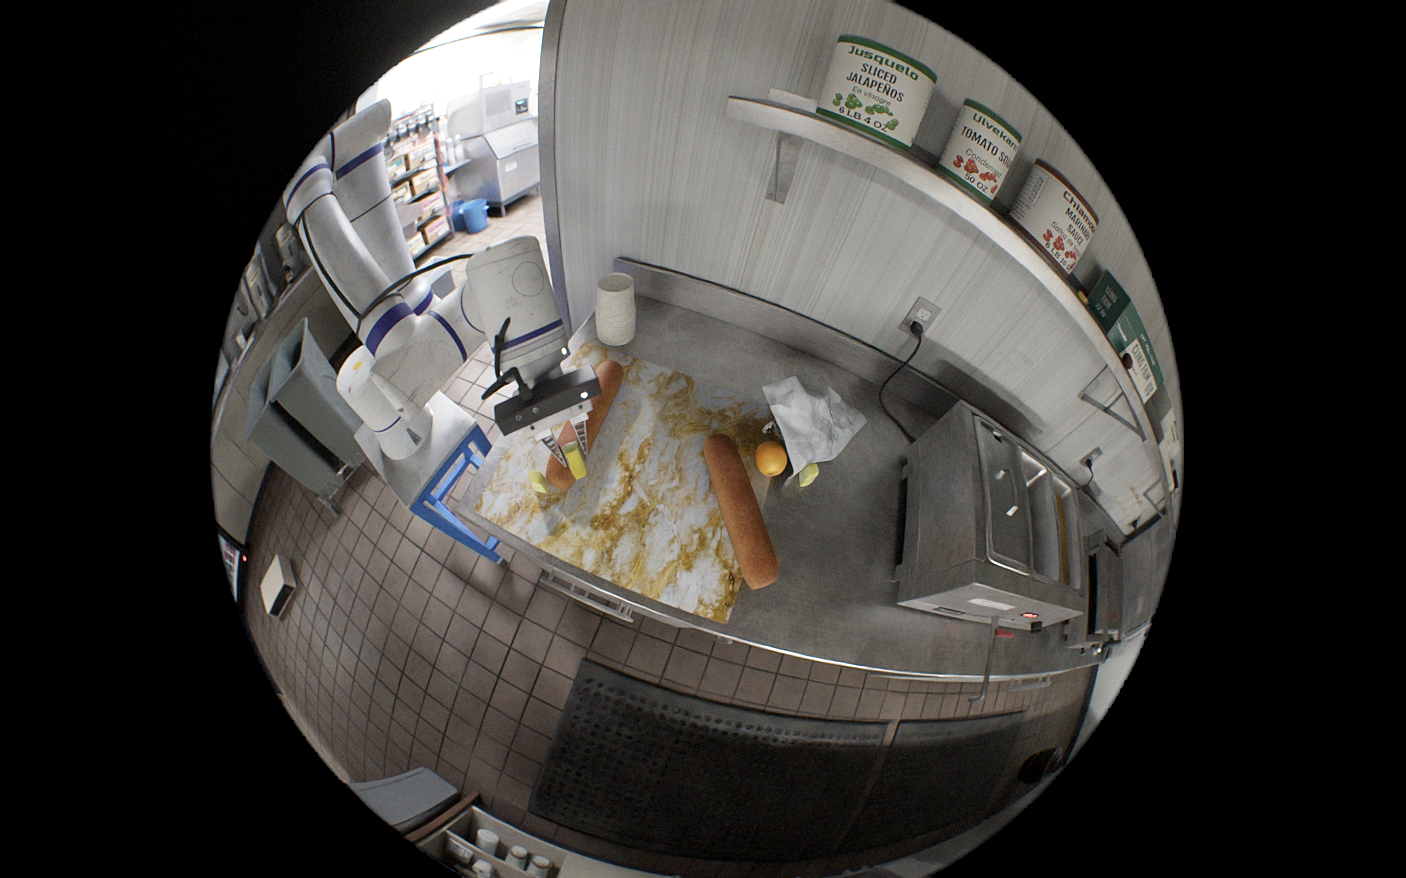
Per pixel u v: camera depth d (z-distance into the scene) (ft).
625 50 1.131
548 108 1.583
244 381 1.992
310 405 2.663
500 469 2.039
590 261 2.949
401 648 3.278
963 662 1.757
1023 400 2.327
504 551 4.445
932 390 2.699
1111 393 1.522
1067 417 2.109
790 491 2.280
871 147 0.868
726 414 2.497
